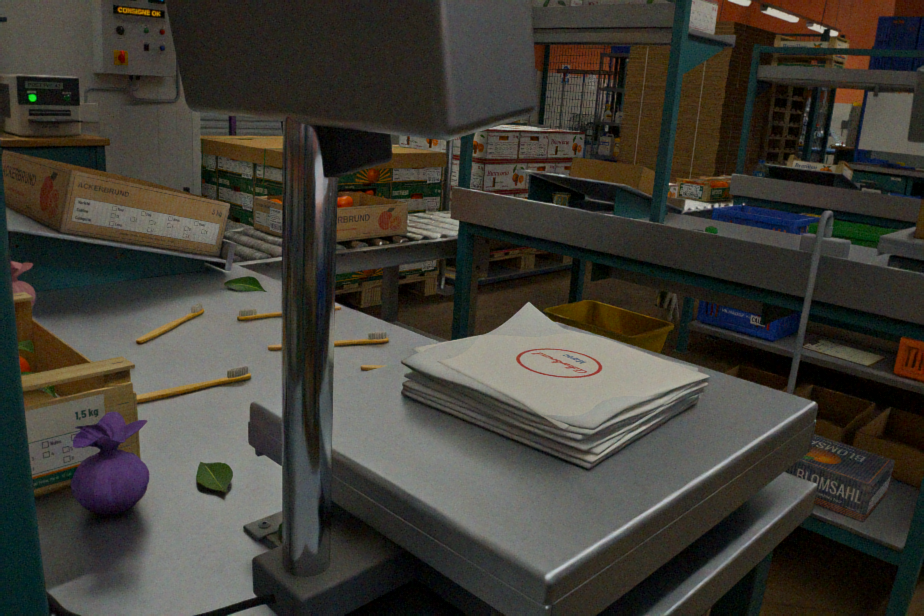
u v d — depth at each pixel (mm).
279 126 8061
